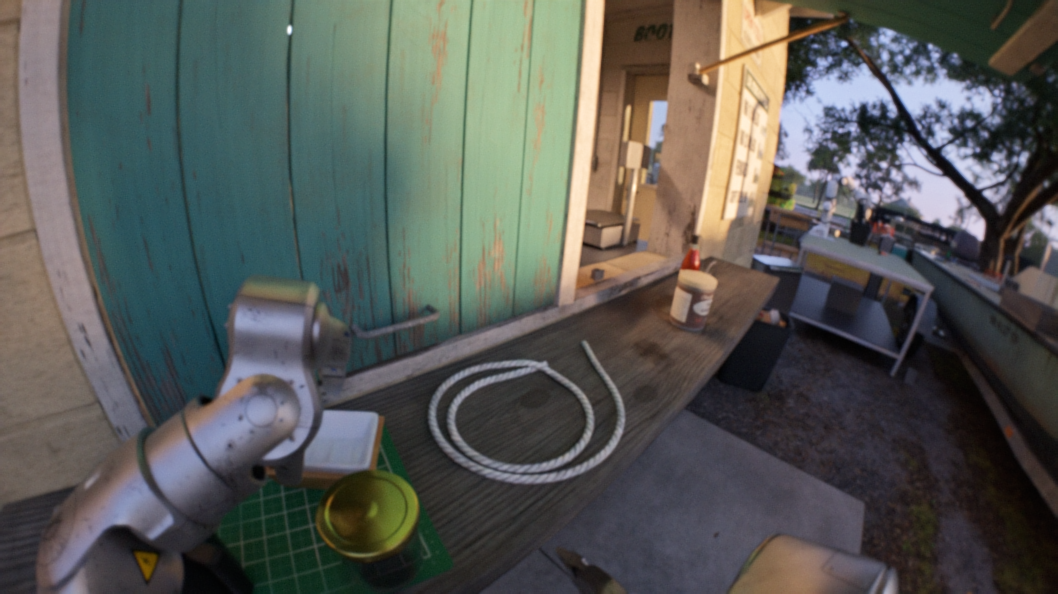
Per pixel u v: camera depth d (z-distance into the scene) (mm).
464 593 252
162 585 94
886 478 1161
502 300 643
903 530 864
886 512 982
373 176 414
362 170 402
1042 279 794
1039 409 568
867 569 84
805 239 2713
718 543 1052
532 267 670
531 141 567
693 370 597
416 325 488
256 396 139
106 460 101
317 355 175
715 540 1067
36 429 177
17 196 138
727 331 750
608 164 2786
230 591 173
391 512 232
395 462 378
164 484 105
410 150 435
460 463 385
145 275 262
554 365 599
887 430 1485
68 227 186
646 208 2774
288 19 278
